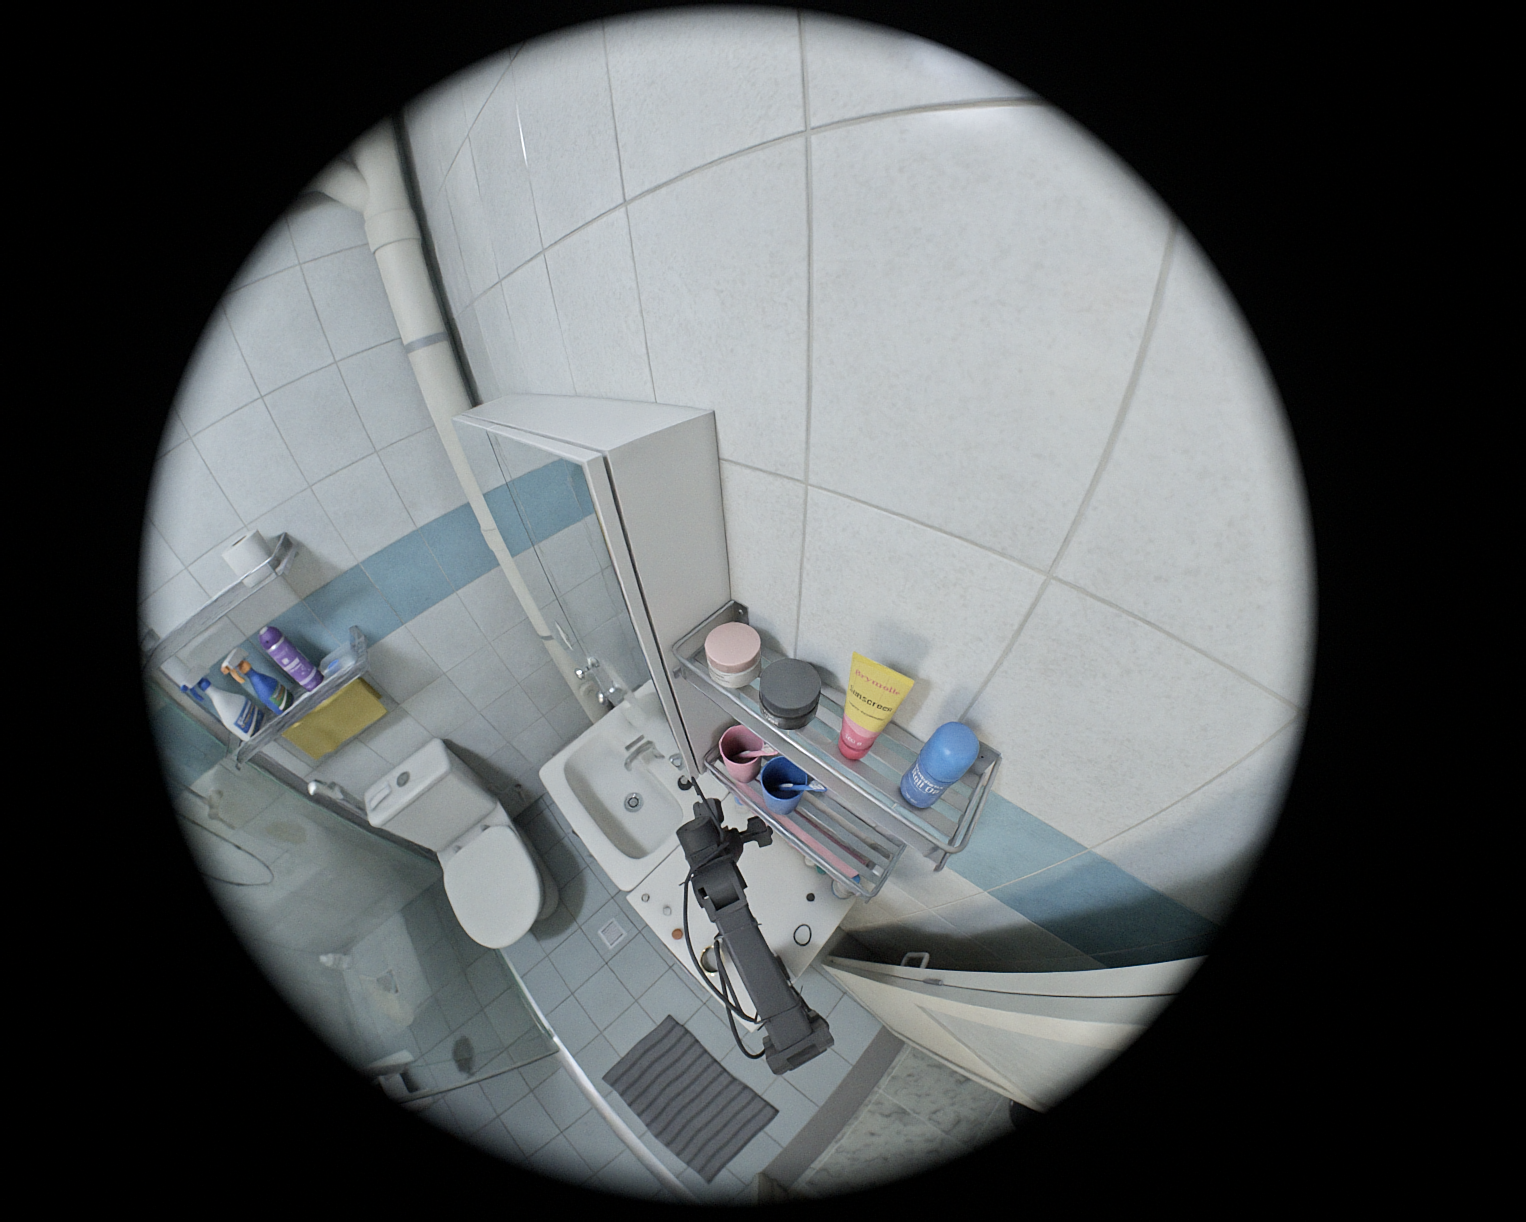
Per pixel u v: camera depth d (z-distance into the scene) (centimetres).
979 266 14.0
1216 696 14.0
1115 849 23.9
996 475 19.8
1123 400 12.7
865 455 25.7
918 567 27.5
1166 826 19.1
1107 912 27.0
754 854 86.1
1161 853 20.0
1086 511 16.8
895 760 35.5
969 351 17.0
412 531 92.3
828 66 10.8
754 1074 89.5
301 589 72.2
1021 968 46.6
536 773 170.9
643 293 30.5
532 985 112.9
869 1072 85.3
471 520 105.0
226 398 42.9
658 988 115.0
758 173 17.6
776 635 46.7
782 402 28.0
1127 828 22.2
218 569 53.1
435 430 85.8
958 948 60.8
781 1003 34.5
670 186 21.7
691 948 40.0
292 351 50.5
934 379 19.3
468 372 81.8
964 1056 43.7
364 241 50.1
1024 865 34.4
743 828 91.4
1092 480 15.8
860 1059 89.4
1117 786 21.9
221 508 50.1
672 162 20.1
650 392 38.2
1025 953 43.3
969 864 42.5
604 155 22.6
